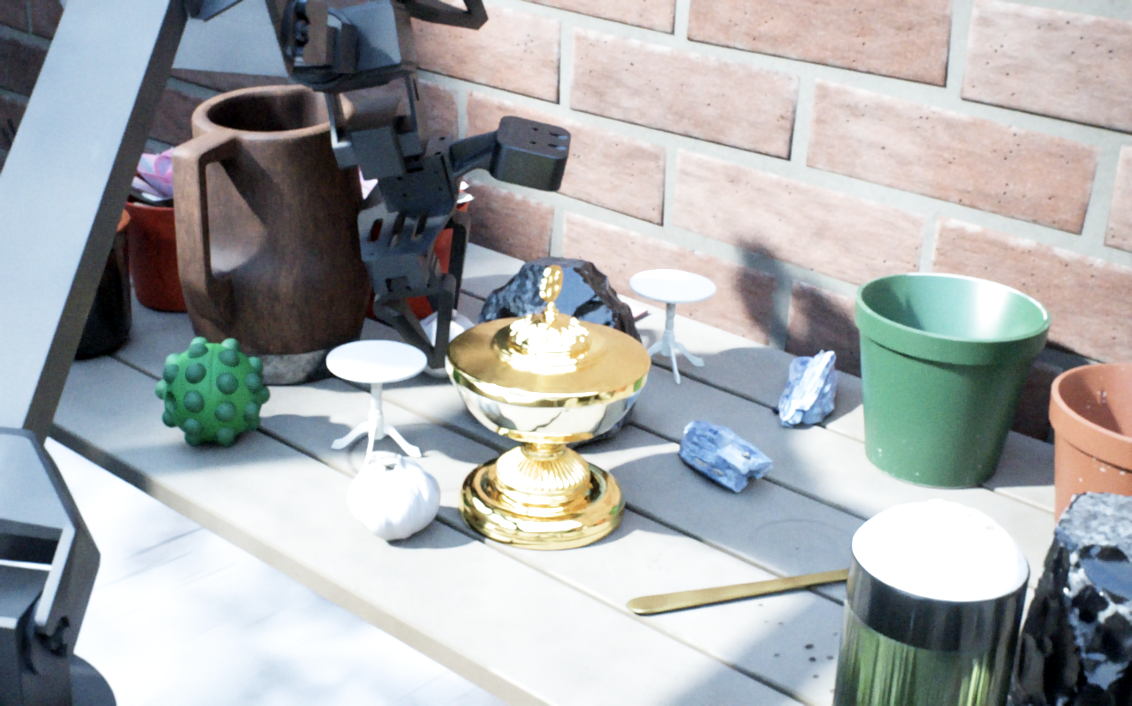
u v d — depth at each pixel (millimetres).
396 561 886
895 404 984
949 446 982
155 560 804
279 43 694
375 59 912
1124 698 733
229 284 1052
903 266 1129
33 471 524
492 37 1334
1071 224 1037
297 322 1069
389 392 1093
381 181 1041
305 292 1062
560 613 845
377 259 1001
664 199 1259
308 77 909
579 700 773
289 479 970
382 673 723
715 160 1216
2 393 545
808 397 1073
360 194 1094
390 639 749
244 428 998
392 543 904
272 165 1036
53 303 562
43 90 610
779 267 1202
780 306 1210
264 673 719
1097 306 1038
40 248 574
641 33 1233
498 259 1353
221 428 983
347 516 931
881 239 1136
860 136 1125
